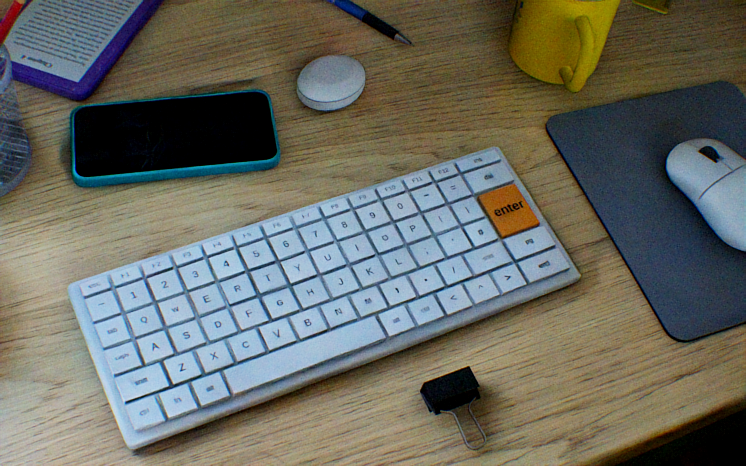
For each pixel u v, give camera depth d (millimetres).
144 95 811
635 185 796
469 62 866
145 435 628
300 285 695
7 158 757
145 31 855
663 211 783
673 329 719
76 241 722
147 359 651
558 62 836
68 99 802
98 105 787
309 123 808
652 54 897
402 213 736
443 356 694
